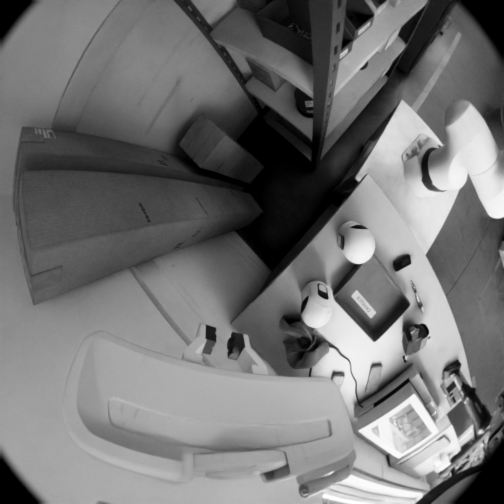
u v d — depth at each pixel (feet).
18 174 0.508
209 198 2.251
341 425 0.326
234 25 1.203
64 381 0.603
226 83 2.277
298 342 1.732
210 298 2.163
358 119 3.289
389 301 1.474
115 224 0.937
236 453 0.201
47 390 0.474
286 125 3.240
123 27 0.704
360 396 1.703
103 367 0.249
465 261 2.777
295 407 0.354
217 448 0.231
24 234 0.467
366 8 0.661
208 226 2.182
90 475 0.319
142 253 1.401
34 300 0.586
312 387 0.421
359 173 1.792
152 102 1.672
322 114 1.358
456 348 1.207
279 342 1.893
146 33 0.943
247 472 0.203
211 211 2.094
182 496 0.539
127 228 0.999
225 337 1.892
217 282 2.475
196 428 0.251
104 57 0.807
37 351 0.554
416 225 1.651
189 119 2.354
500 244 2.061
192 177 2.359
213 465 0.182
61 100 0.771
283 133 3.511
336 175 3.694
